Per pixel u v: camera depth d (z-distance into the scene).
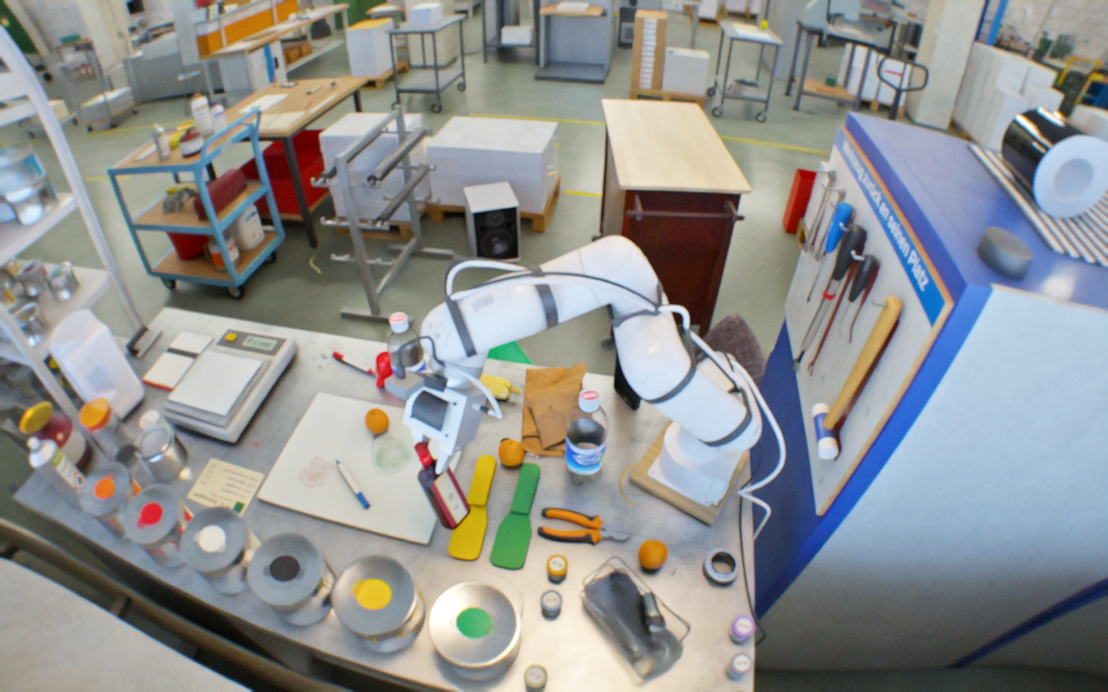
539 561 0.888
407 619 0.723
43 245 3.436
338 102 3.147
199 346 1.248
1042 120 0.673
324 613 0.788
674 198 2.056
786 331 1.305
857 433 0.781
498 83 5.680
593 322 2.722
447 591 0.755
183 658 0.637
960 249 0.593
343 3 8.439
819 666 1.437
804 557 0.980
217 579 0.760
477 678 0.731
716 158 2.176
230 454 1.021
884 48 8.525
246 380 1.088
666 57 4.946
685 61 4.937
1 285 1.040
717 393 0.688
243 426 1.055
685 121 2.493
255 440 1.052
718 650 0.768
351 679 1.452
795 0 5.541
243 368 1.115
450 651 0.688
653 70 5.045
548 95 5.354
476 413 0.772
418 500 0.957
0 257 0.918
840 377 0.886
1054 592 0.983
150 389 1.141
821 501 0.878
